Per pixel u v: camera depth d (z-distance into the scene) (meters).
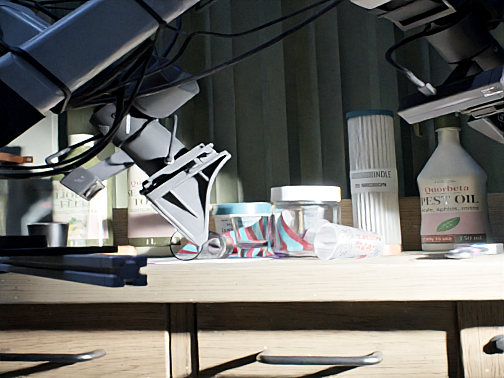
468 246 0.776
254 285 0.627
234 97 1.332
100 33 0.570
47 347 0.729
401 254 0.883
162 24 0.594
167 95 0.754
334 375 0.661
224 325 0.689
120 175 1.373
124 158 0.794
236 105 1.331
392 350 0.652
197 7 0.695
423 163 1.246
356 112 1.045
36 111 0.530
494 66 0.786
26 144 1.327
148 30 0.593
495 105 0.798
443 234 0.983
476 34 0.769
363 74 1.286
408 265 0.600
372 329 0.658
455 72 0.782
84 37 0.564
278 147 1.282
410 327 0.650
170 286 0.645
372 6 0.765
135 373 0.705
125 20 0.582
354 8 1.301
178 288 0.643
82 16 0.565
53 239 0.833
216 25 1.357
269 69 1.300
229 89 1.340
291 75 1.306
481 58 0.780
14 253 0.445
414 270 0.598
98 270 0.401
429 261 0.629
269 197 1.292
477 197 0.974
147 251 1.086
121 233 1.197
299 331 0.673
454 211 0.979
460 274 0.589
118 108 0.638
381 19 1.263
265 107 1.309
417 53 1.267
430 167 1.006
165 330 0.703
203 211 0.771
